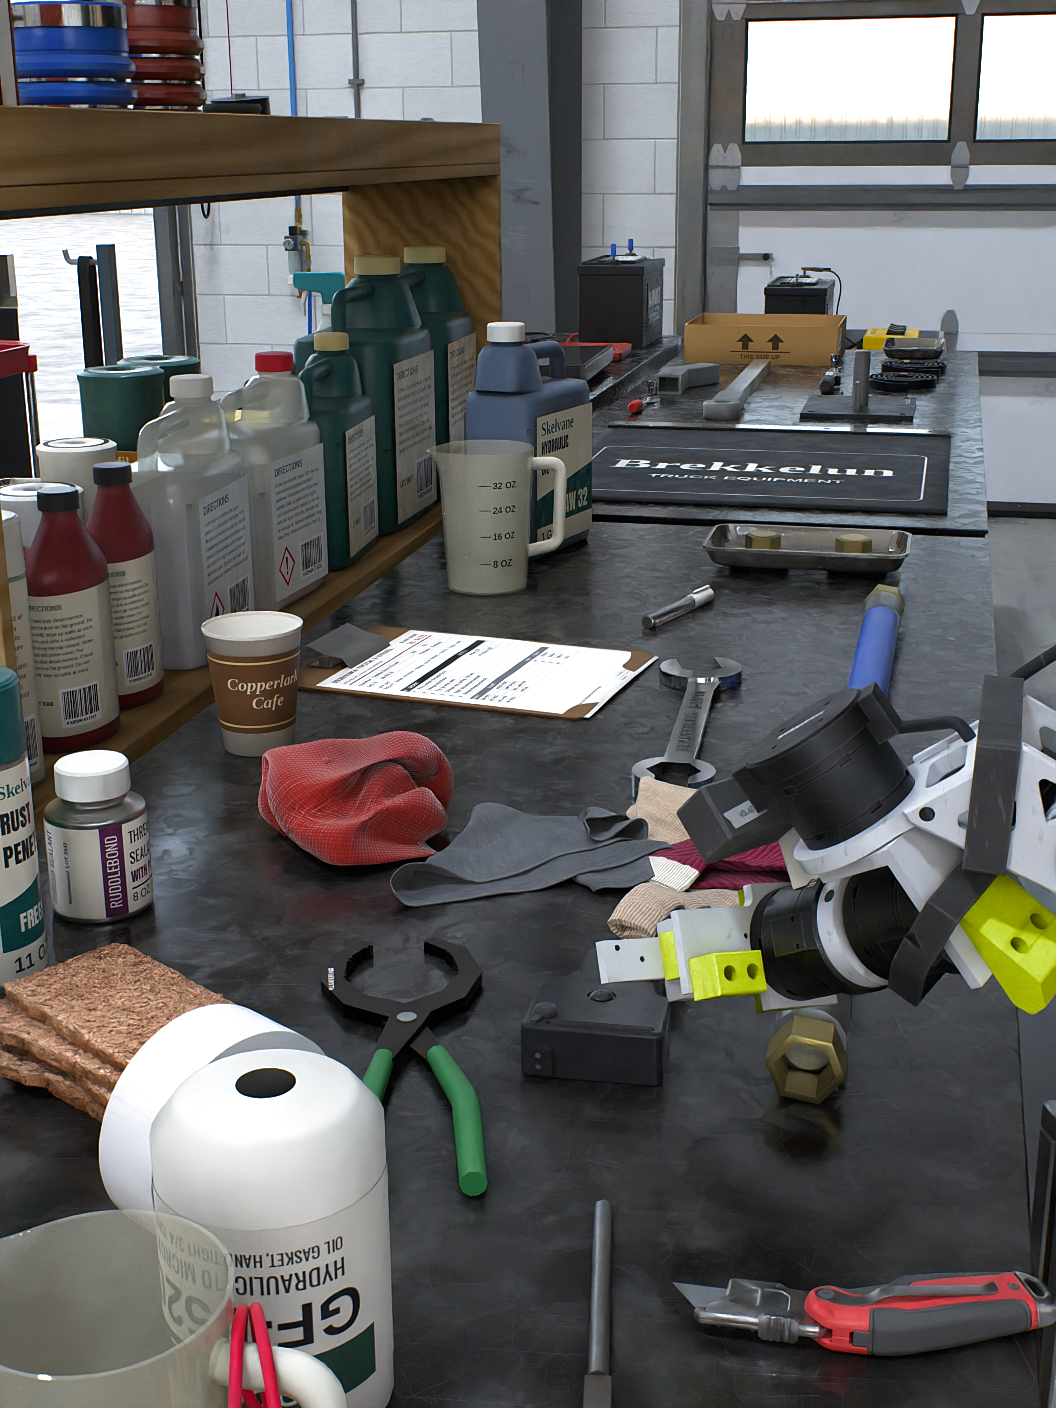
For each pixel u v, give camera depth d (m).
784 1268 0.815
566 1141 0.920
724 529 2.234
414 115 6.987
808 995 0.855
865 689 0.783
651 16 6.667
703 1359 0.754
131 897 1.186
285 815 1.276
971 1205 0.862
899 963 0.772
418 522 2.579
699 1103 0.956
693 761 1.421
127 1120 0.790
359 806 1.281
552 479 2.196
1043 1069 2.791
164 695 1.775
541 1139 0.922
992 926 0.764
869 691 0.775
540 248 6.501
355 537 2.307
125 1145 0.788
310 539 2.146
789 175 6.674
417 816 1.279
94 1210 0.864
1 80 1.397
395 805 1.272
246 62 7.081
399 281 2.537
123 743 1.633
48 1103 0.961
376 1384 0.711
